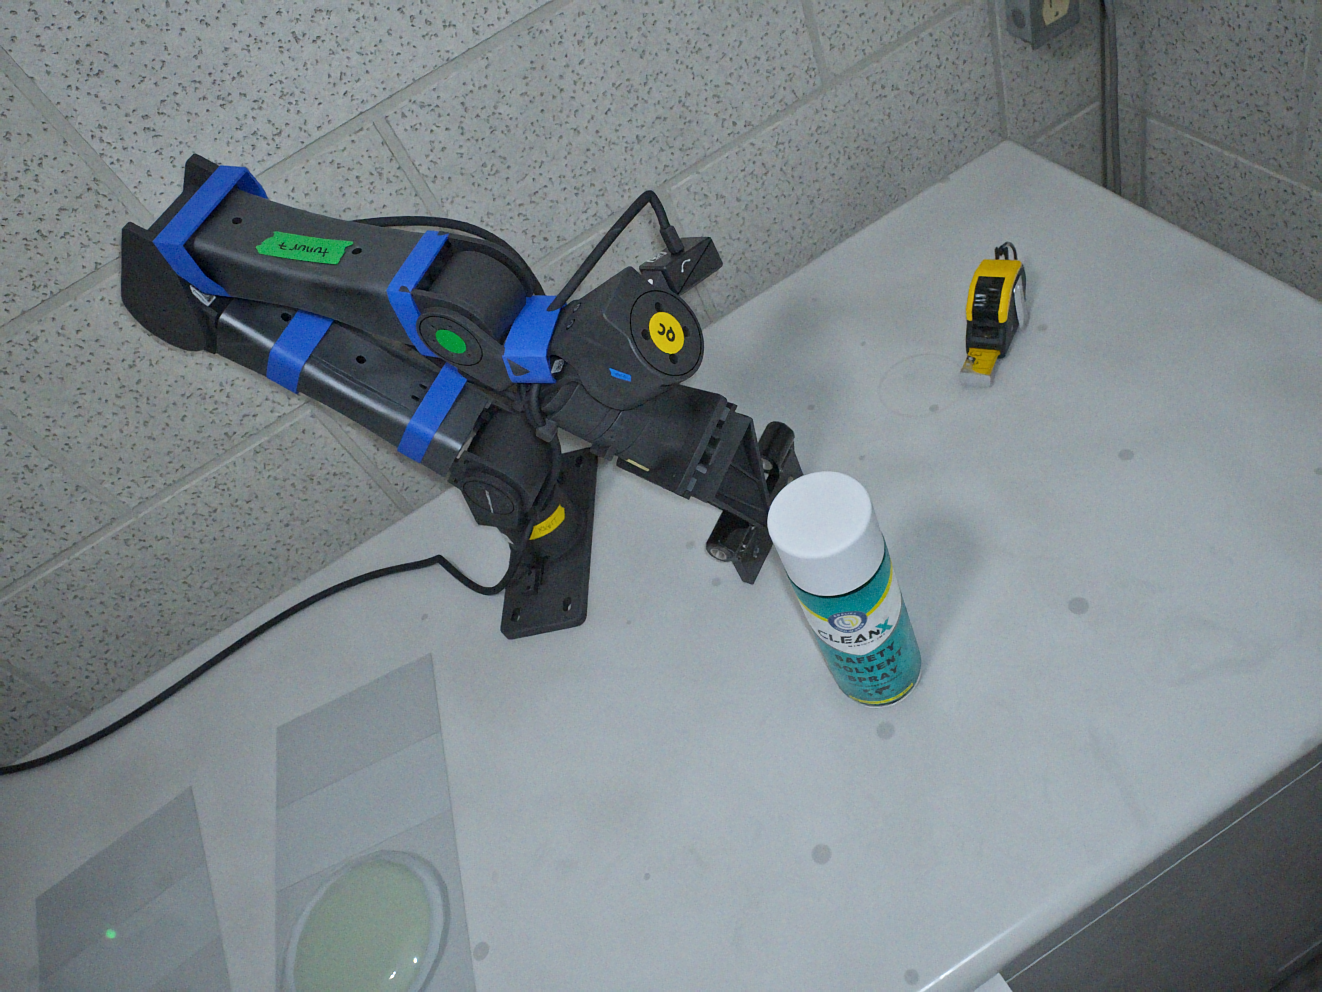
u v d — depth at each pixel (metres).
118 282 0.806
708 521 0.816
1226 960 0.897
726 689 0.711
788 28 0.932
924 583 0.710
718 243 1.044
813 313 0.933
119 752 0.882
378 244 0.621
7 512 0.880
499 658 0.801
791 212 1.062
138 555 0.964
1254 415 0.704
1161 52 1.039
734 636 0.737
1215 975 0.920
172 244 0.615
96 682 1.031
